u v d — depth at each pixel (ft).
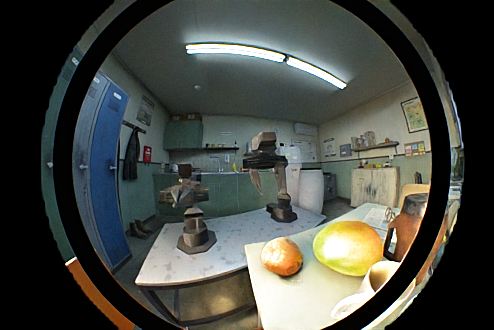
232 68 3.769
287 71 3.903
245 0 1.026
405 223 0.197
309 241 0.830
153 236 3.084
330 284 0.334
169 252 0.975
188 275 0.707
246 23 1.807
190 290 1.372
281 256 0.552
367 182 4.423
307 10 1.112
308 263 0.566
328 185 7.620
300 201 5.801
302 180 5.729
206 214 5.840
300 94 5.540
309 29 1.756
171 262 0.818
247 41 2.499
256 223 2.058
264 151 1.046
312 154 9.689
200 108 6.842
